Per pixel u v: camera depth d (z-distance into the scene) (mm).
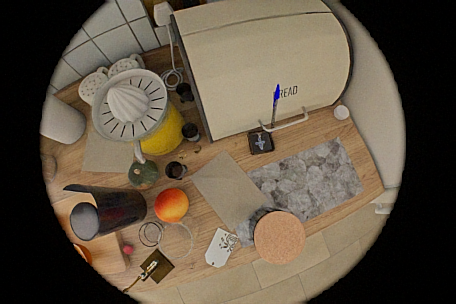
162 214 306
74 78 404
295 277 1054
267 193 379
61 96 423
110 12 292
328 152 404
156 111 286
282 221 289
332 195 373
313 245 1118
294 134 421
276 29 298
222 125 358
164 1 323
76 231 209
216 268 335
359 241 1102
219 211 367
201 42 289
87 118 447
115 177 396
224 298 1024
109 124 281
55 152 419
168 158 409
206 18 301
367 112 390
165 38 417
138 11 321
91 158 410
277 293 1023
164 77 475
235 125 372
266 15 302
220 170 395
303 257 1095
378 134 375
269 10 307
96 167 403
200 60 287
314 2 321
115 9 292
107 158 404
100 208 225
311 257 1092
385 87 312
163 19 343
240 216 364
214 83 299
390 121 327
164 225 363
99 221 215
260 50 296
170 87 469
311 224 357
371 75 339
